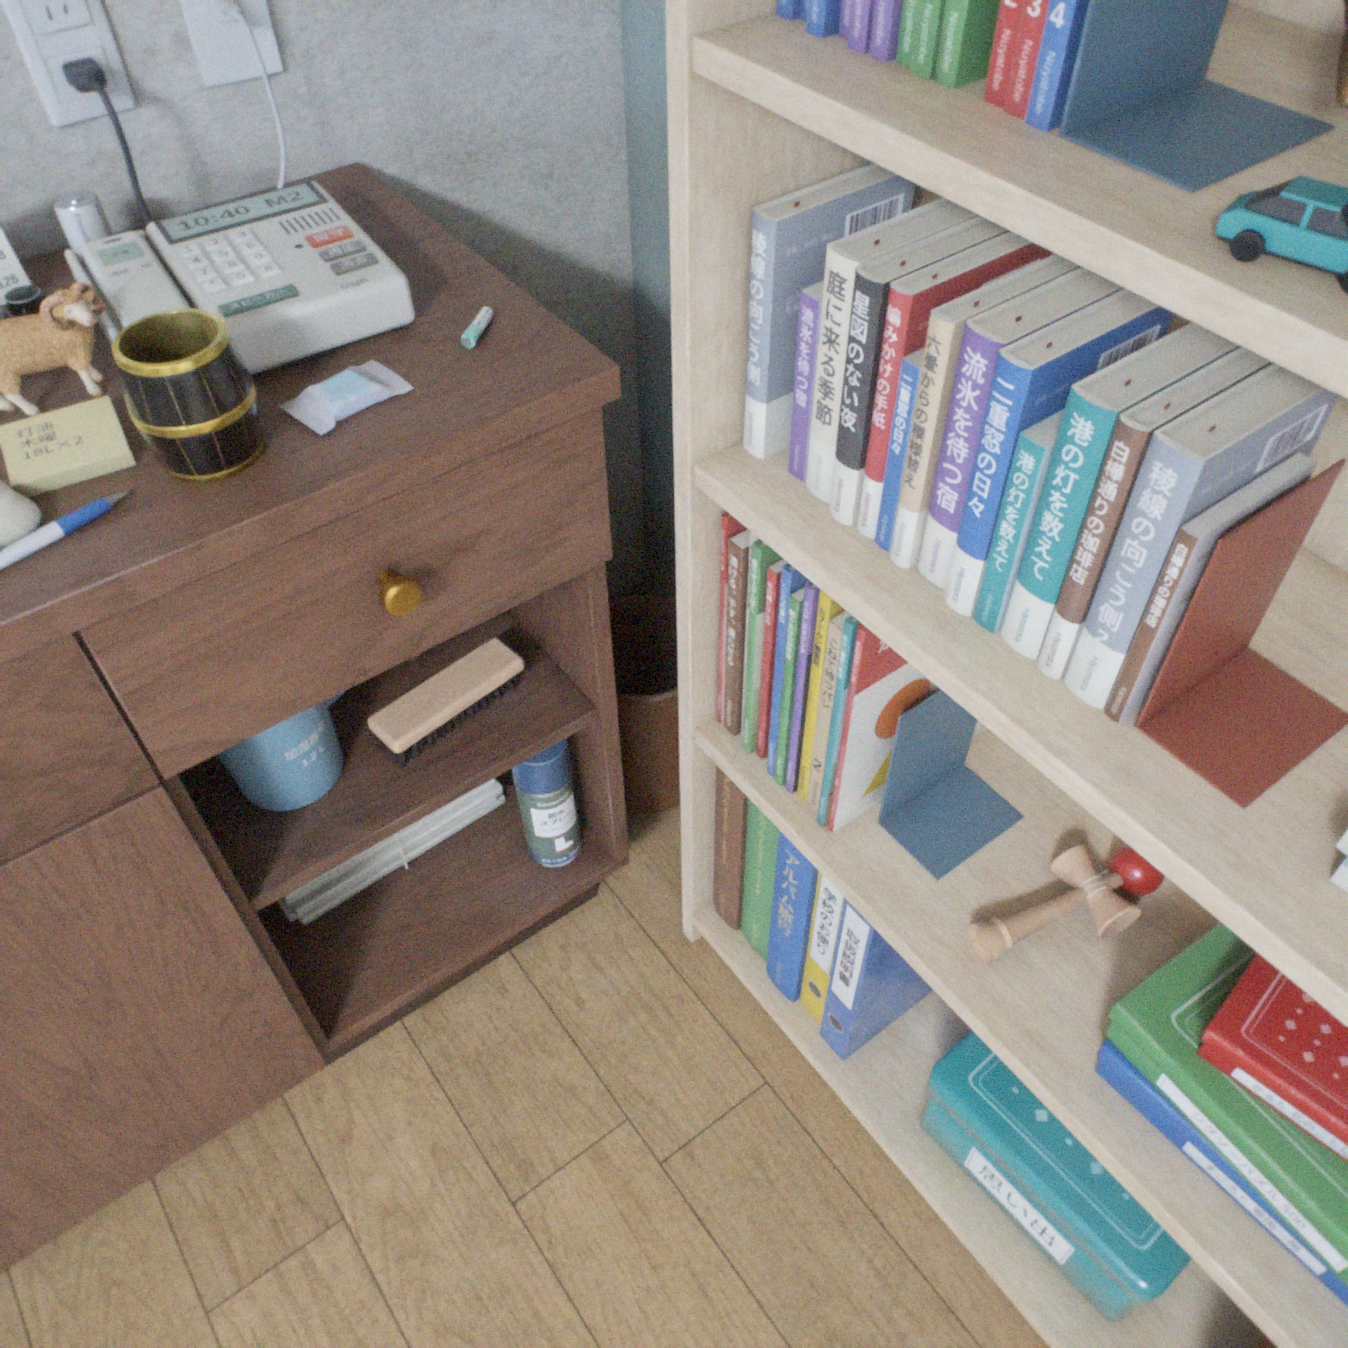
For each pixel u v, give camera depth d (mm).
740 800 1143
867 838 1007
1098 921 920
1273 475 606
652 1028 1329
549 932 1415
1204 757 661
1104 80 532
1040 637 703
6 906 804
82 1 880
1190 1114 785
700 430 840
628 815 1533
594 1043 1317
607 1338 1113
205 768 1096
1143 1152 822
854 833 1011
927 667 728
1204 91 569
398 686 1165
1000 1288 1139
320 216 907
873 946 1045
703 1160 1227
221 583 751
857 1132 1245
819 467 809
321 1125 1257
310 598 804
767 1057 1304
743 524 837
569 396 828
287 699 849
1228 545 576
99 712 754
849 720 895
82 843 812
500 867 1340
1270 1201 751
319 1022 1212
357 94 1057
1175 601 609
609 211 1308
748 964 1307
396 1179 1217
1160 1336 1048
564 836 1301
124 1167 1081
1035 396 624
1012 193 507
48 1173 1016
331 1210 1196
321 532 776
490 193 1202
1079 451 606
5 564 693
